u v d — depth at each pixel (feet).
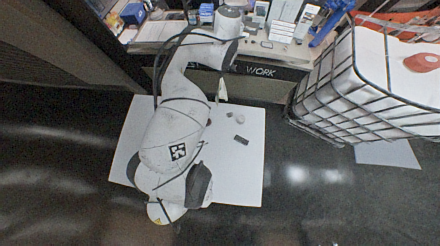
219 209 4.814
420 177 5.257
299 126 5.587
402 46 2.770
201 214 4.739
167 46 2.682
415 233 4.555
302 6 2.454
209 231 4.555
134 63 3.980
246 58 3.368
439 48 2.709
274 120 5.978
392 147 5.681
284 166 5.358
